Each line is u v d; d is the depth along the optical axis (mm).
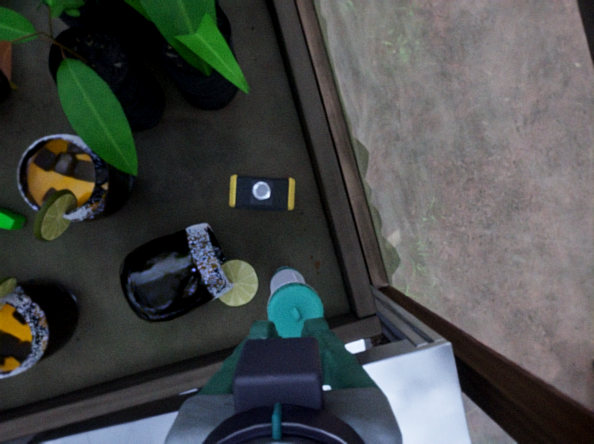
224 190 490
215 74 367
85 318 485
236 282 455
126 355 491
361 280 464
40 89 473
